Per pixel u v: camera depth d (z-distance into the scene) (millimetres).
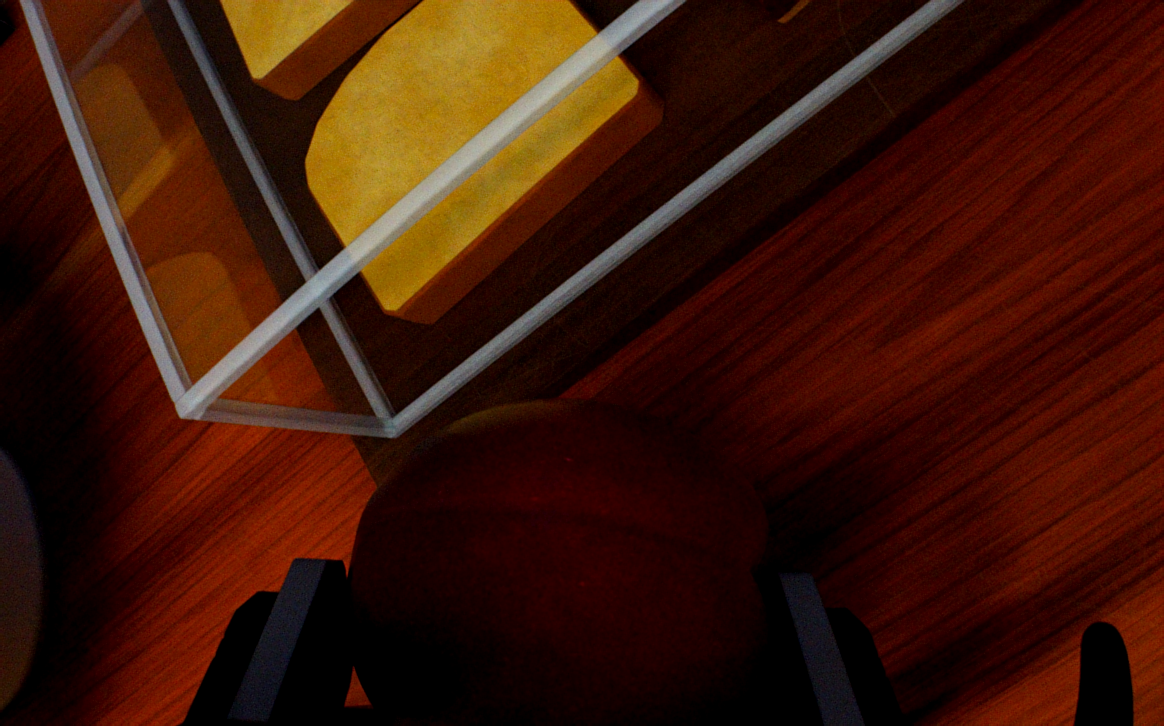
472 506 123
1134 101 240
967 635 243
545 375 278
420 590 120
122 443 364
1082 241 242
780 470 267
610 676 115
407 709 122
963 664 243
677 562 121
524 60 268
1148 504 229
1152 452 230
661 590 118
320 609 129
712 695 120
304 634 124
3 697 370
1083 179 243
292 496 329
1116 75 242
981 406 248
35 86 413
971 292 252
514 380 281
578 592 116
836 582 258
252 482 336
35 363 390
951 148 258
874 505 257
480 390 285
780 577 139
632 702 116
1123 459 233
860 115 251
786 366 270
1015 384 246
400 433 292
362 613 126
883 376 259
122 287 373
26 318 396
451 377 289
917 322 257
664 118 272
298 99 322
